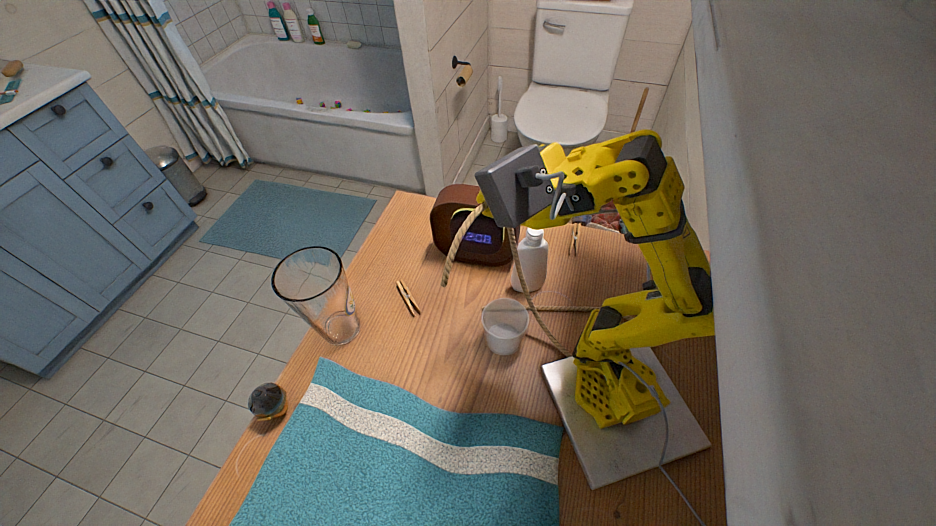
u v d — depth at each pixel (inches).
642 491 17.86
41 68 54.48
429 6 52.92
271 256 74.34
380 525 17.26
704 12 7.41
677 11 68.39
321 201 83.07
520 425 19.60
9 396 58.97
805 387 2.71
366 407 20.47
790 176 4.06
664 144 68.83
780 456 2.50
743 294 3.45
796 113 4.77
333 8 86.42
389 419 20.07
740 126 4.65
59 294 57.11
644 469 17.89
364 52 89.92
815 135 4.48
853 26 6.24
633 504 17.56
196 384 59.22
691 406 20.11
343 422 20.07
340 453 19.16
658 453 18.27
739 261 3.67
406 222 29.01
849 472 2.38
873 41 5.90
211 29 88.06
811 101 4.92
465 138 82.28
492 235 23.55
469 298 24.69
